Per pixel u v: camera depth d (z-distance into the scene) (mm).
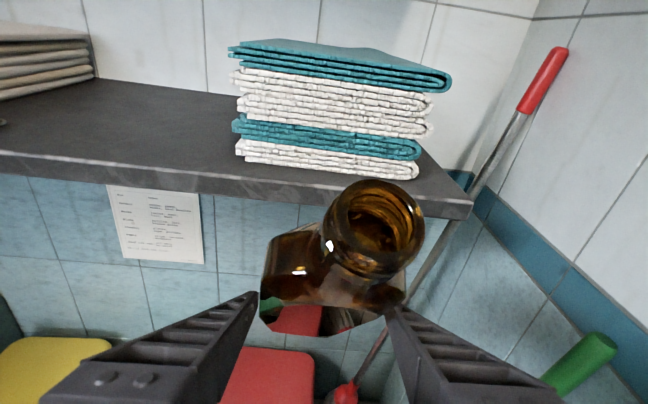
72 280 829
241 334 122
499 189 598
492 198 615
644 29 363
